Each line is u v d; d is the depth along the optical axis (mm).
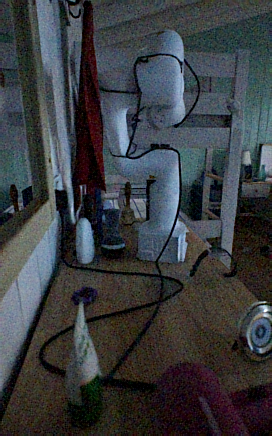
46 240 579
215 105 1240
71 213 975
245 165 3387
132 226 886
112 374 342
